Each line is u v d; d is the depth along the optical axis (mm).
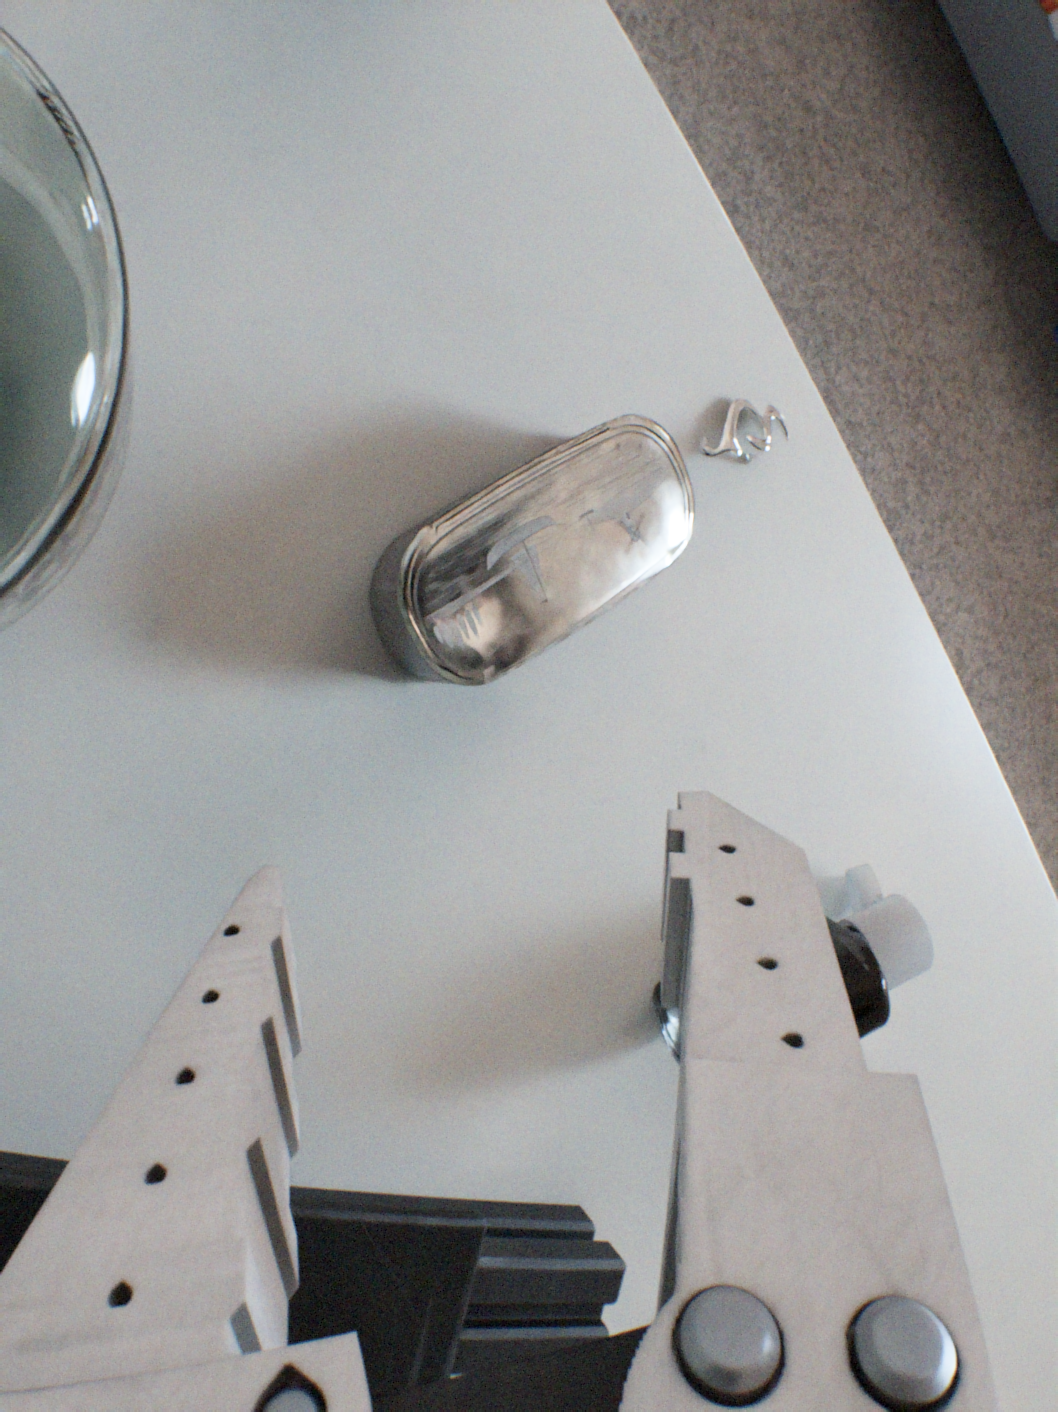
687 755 264
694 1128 58
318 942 222
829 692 285
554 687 244
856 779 292
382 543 222
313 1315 189
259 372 208
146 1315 57
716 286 259
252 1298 61
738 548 267
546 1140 252
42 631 192
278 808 216
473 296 228
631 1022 261
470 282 228
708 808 114
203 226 200
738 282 262
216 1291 59
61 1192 66
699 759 266
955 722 310
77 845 197
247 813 213
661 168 249
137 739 202
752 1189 55
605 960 256
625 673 253
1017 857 329
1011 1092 338
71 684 195
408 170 219
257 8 201
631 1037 261
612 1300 228
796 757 281
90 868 199
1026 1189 348
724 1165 56
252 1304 61
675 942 104
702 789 267
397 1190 234
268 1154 75
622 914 258
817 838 286
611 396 246
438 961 235
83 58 186
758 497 269
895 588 294
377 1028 229
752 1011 81
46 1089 197
